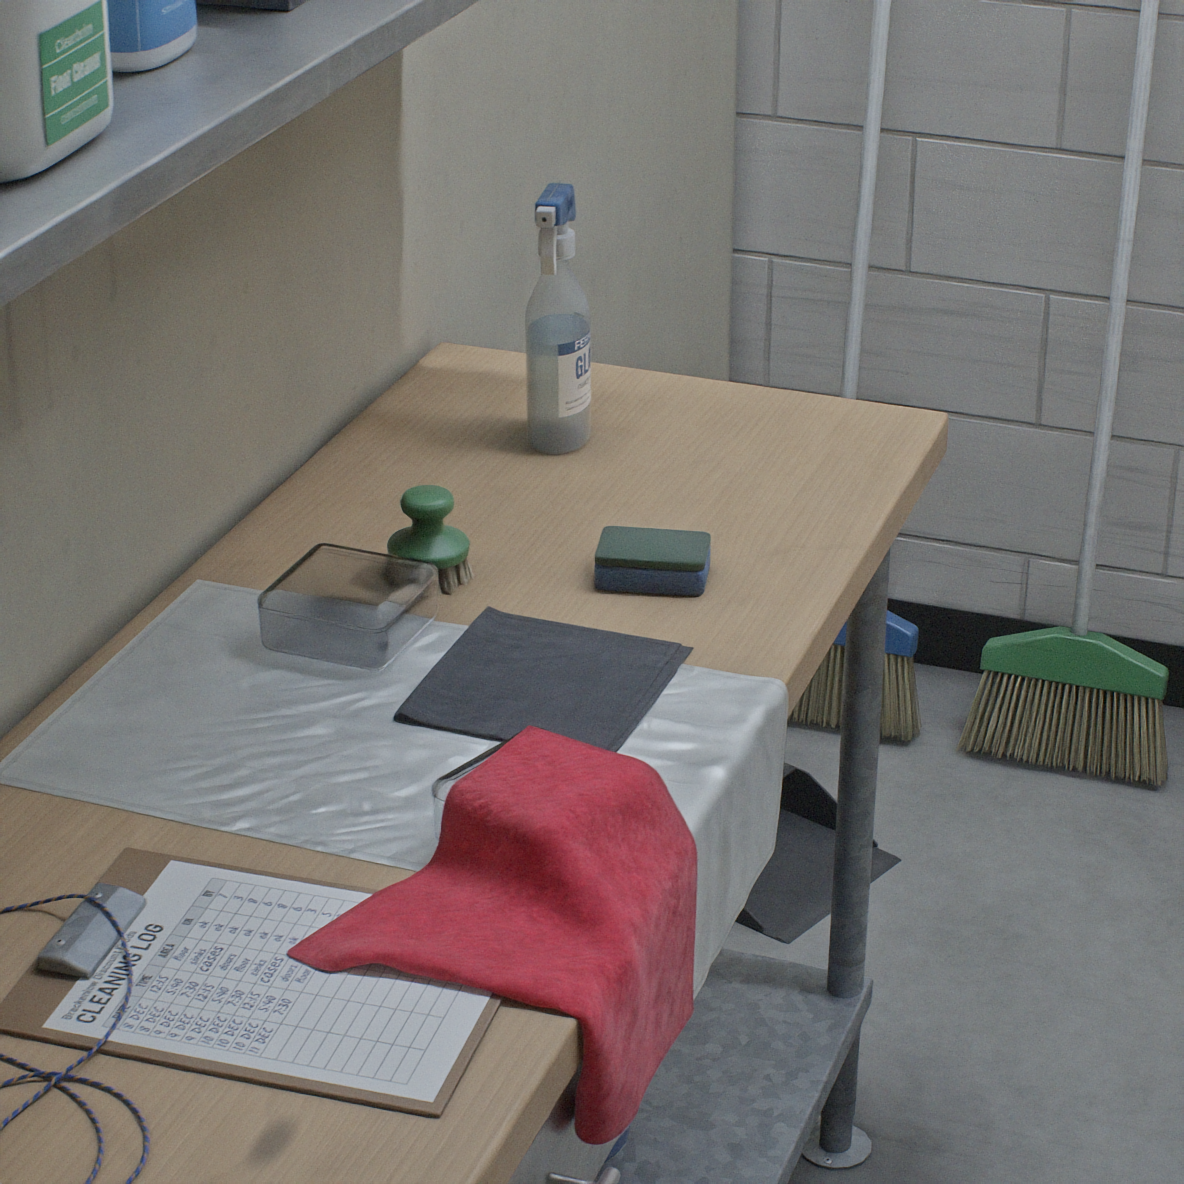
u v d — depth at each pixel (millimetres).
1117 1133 3026
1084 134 3592
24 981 1764
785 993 2897
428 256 2764
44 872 1890
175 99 1706
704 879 1983
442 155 2756
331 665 2164
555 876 1833
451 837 1886
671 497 2455
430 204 2747
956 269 3742
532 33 2945
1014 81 3594
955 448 3861
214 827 1944
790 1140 2671
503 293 2991
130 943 1804
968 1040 3187
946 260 3741
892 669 3782
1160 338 3680
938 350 3804
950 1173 2965
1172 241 3614
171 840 1930
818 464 2521
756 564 2332
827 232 3785
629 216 3374
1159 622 3866
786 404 2650
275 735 2064
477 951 1790
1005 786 3712
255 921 1829
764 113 3740
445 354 2766
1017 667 3716
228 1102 1657
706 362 3812
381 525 2400
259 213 2373
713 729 2073
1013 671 3719
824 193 3761
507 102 2907
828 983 2897
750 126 3756
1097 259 3663
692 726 2078
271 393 2458
